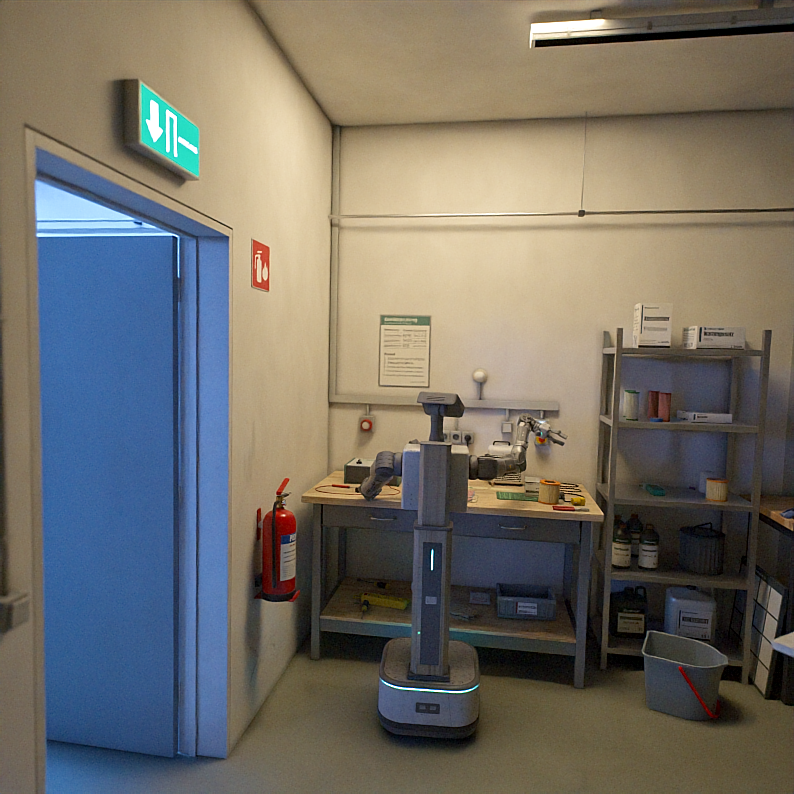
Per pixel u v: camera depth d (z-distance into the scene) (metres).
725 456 3.384
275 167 2.715
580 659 2.983
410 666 2.621
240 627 2.507
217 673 2.400
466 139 3.521
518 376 3.566
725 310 3.362
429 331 3.628
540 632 3.055
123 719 2.434
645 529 3.218
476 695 2.551
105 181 1.569
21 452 1.298
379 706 2.606
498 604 3.201
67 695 2.473
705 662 2.936
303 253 3.154
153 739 2.416
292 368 3.044
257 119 2.495
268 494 2.772
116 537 2.385
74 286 2.343
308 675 3.055
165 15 1.793
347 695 2.885
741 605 3.317
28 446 1.317
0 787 1.278
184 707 2.433
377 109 3.365
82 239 2.323
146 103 1.631
